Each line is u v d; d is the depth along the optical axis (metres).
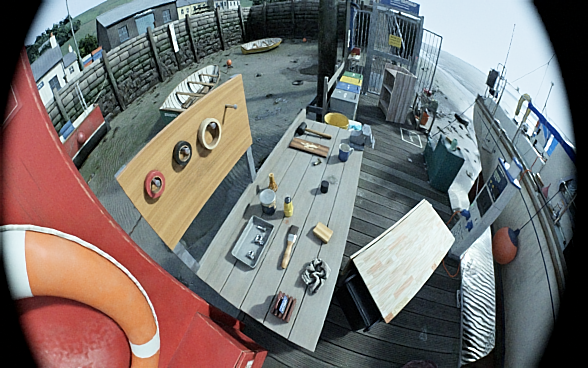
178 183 0.485
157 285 0.420
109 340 0.230
